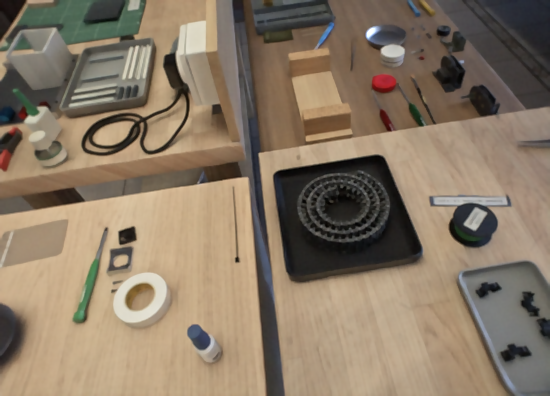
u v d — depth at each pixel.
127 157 0.606
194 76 0.529
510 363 0.367
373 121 0.755
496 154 0.538
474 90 0.740
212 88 0.547
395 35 0.942
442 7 2.505
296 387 0.375
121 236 0.568
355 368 0.380
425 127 0.586
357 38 0.951
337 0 1.088
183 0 0.949
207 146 0.605
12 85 0.766
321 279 0.443
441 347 0.385
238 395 0.421
